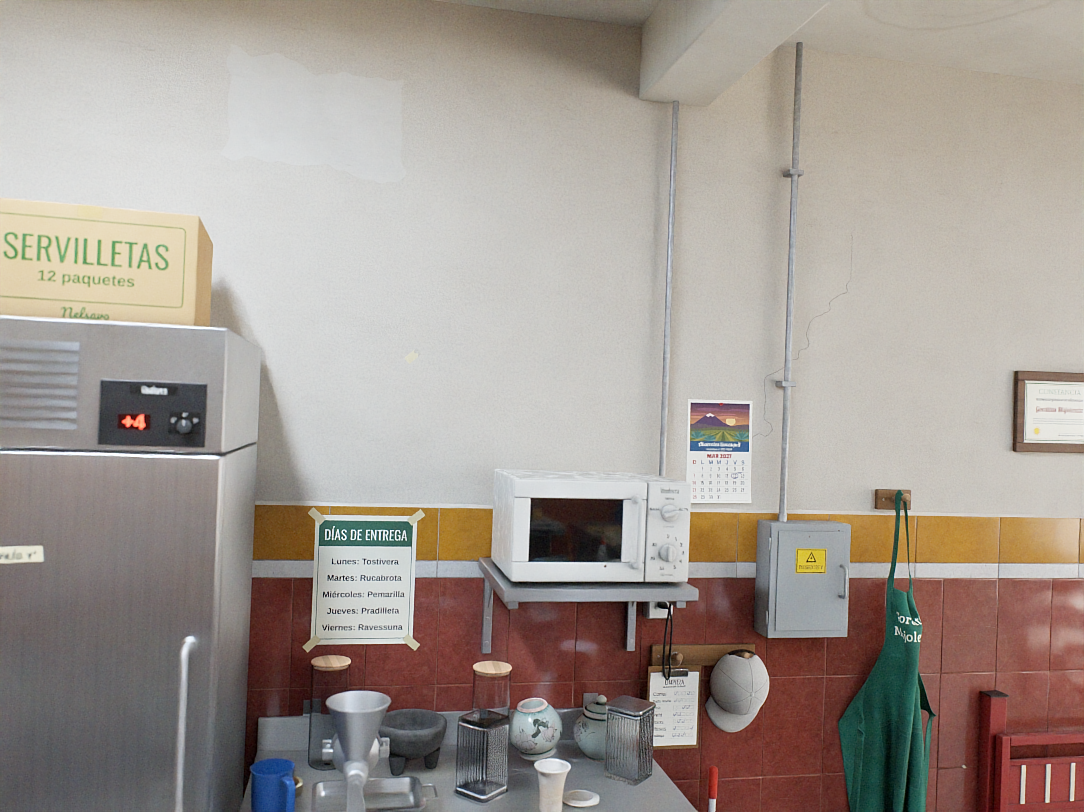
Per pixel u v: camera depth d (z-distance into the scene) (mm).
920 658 2837
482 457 2564
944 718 2855
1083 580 2959
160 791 1764
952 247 2869
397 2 2516
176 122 2398
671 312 2679
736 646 2693
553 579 2148
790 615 2641
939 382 2860
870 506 2811
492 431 2570
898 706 2763
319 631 2463
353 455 2491
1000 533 2896
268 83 2445
